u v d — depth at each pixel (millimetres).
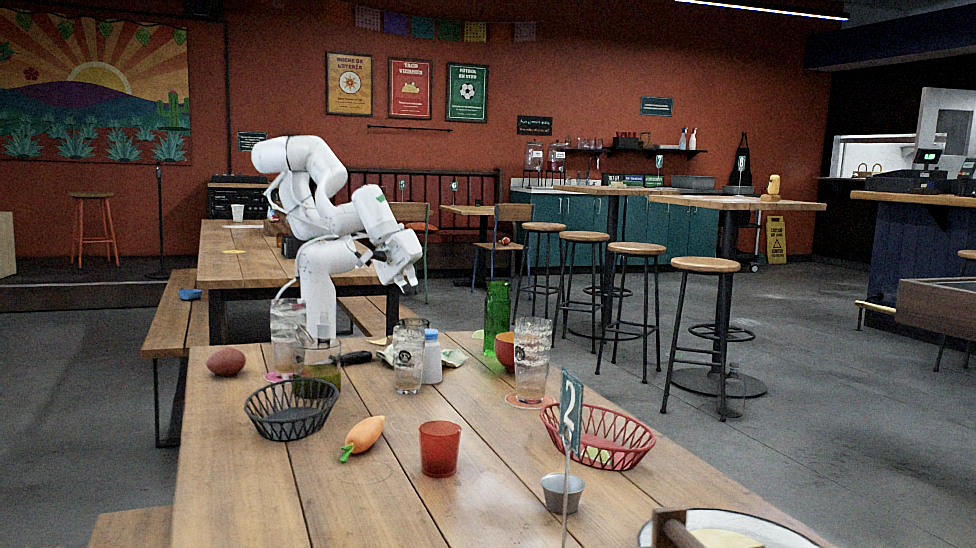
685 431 3372
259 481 1057
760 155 9148
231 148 6935
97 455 2905
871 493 2815
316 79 7109
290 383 1500
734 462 3045
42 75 6303
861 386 4190
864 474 2986
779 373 4384
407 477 1094
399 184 6819
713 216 8339
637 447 1191
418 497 1024
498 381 1563
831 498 2756
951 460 3174
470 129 7745
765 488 2814
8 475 2718
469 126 7736
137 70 6543
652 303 6418
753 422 3528
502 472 1113
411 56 7402
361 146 7364
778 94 9096
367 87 7283
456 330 5158
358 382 1523
